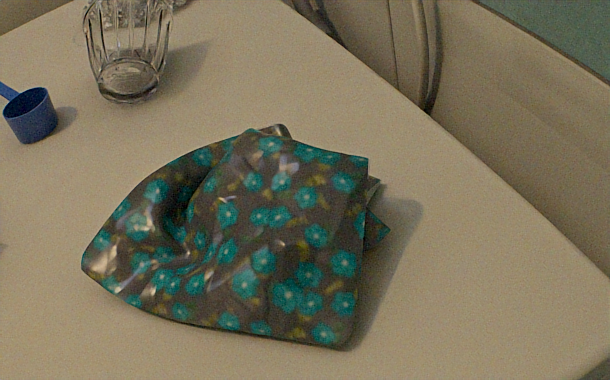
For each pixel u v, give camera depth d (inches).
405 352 10.70
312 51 17.50
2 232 14.81
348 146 14.45
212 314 11.38
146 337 11.88
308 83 16.44
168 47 19.30
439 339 10.74
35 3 25.14
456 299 11.21
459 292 11.30
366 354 10.81
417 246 12.17
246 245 11.24
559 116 13.01
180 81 17.72
